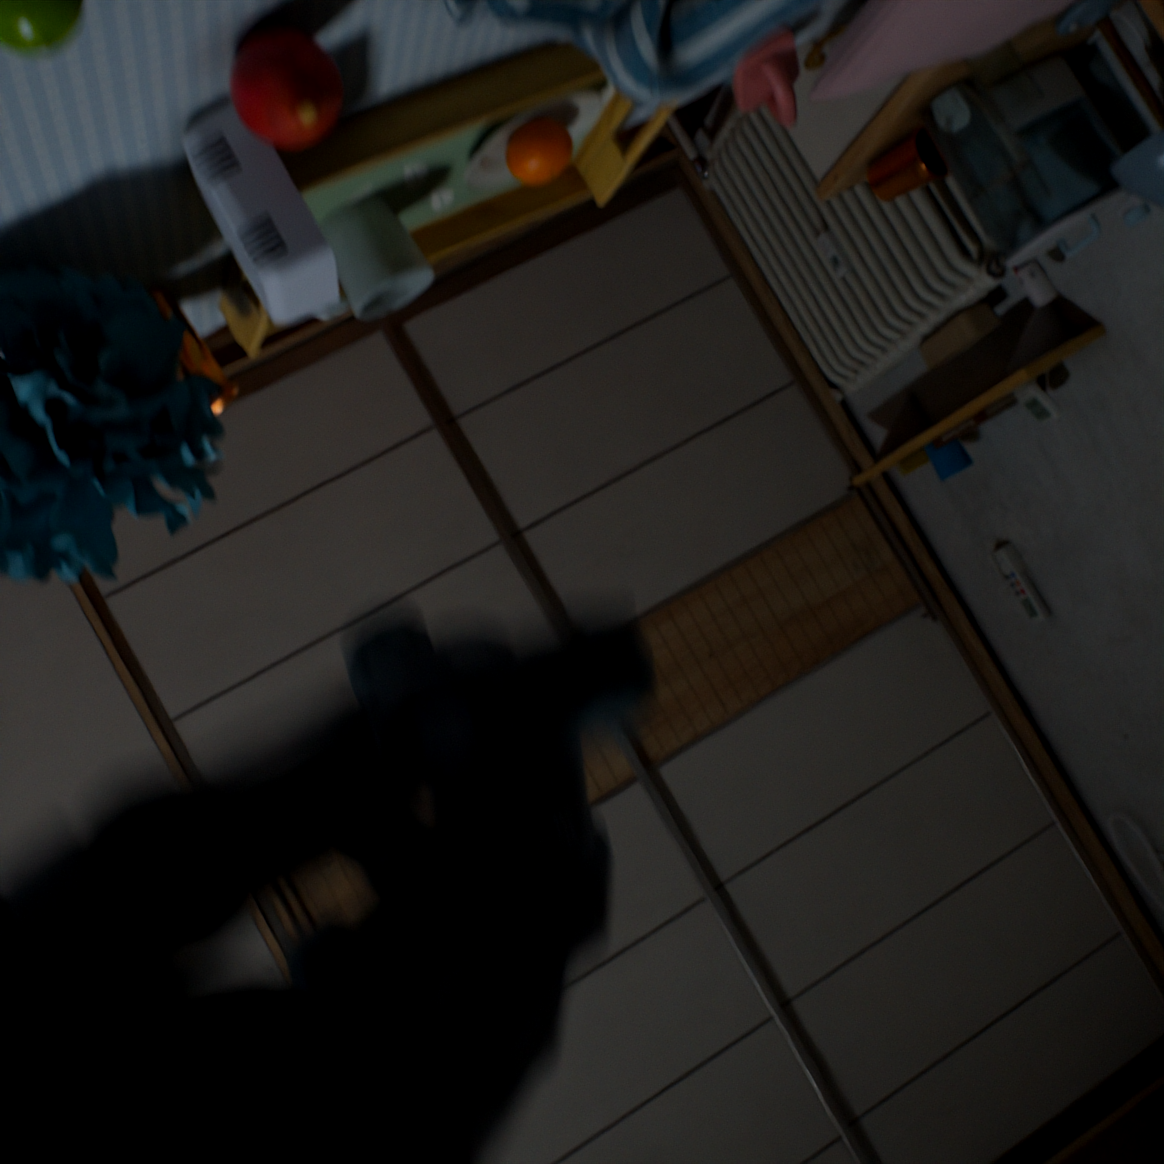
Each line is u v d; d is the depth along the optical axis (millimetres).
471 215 1484
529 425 3277
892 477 3376
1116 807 3215
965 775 3313
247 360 3142
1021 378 2471
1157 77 2133
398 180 1314
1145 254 2336
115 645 3003
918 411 3123
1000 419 2896
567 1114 2998
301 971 293
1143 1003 3292
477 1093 225
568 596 3223
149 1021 193
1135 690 2938
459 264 3277
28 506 1085
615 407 3321
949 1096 3176
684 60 993
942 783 3300
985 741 3336
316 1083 194
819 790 3246
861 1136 3127
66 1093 186
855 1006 3174
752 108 1531
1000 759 3335
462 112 1195
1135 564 2742
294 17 982
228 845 204
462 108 1196
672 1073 3050
